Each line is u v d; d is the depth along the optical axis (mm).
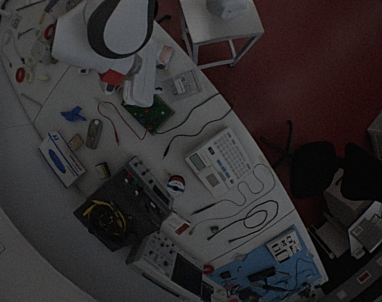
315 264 780
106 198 456
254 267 770
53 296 201
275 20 1191
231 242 703
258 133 1477
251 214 677
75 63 241
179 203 672
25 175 457
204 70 1361
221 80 1376
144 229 477
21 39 499
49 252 372
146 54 380
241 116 1447
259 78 1353
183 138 605
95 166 620
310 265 781
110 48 184
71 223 528
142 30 186
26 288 165
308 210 1676
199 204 670
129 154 628
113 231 453
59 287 228
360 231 814
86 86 567
